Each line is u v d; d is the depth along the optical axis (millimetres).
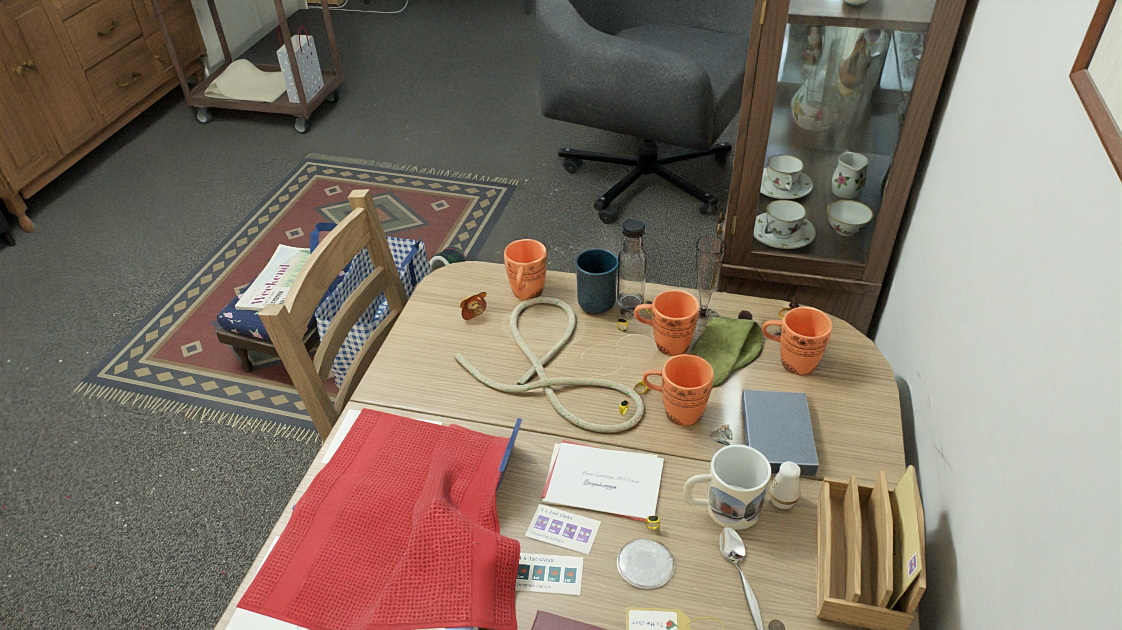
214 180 3364
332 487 1231
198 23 3854
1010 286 988
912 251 1559
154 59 3542
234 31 4124
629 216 3086
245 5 4182
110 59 3303
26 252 3017
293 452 2265
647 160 3168
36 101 2991
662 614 1075
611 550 1150
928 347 1337
